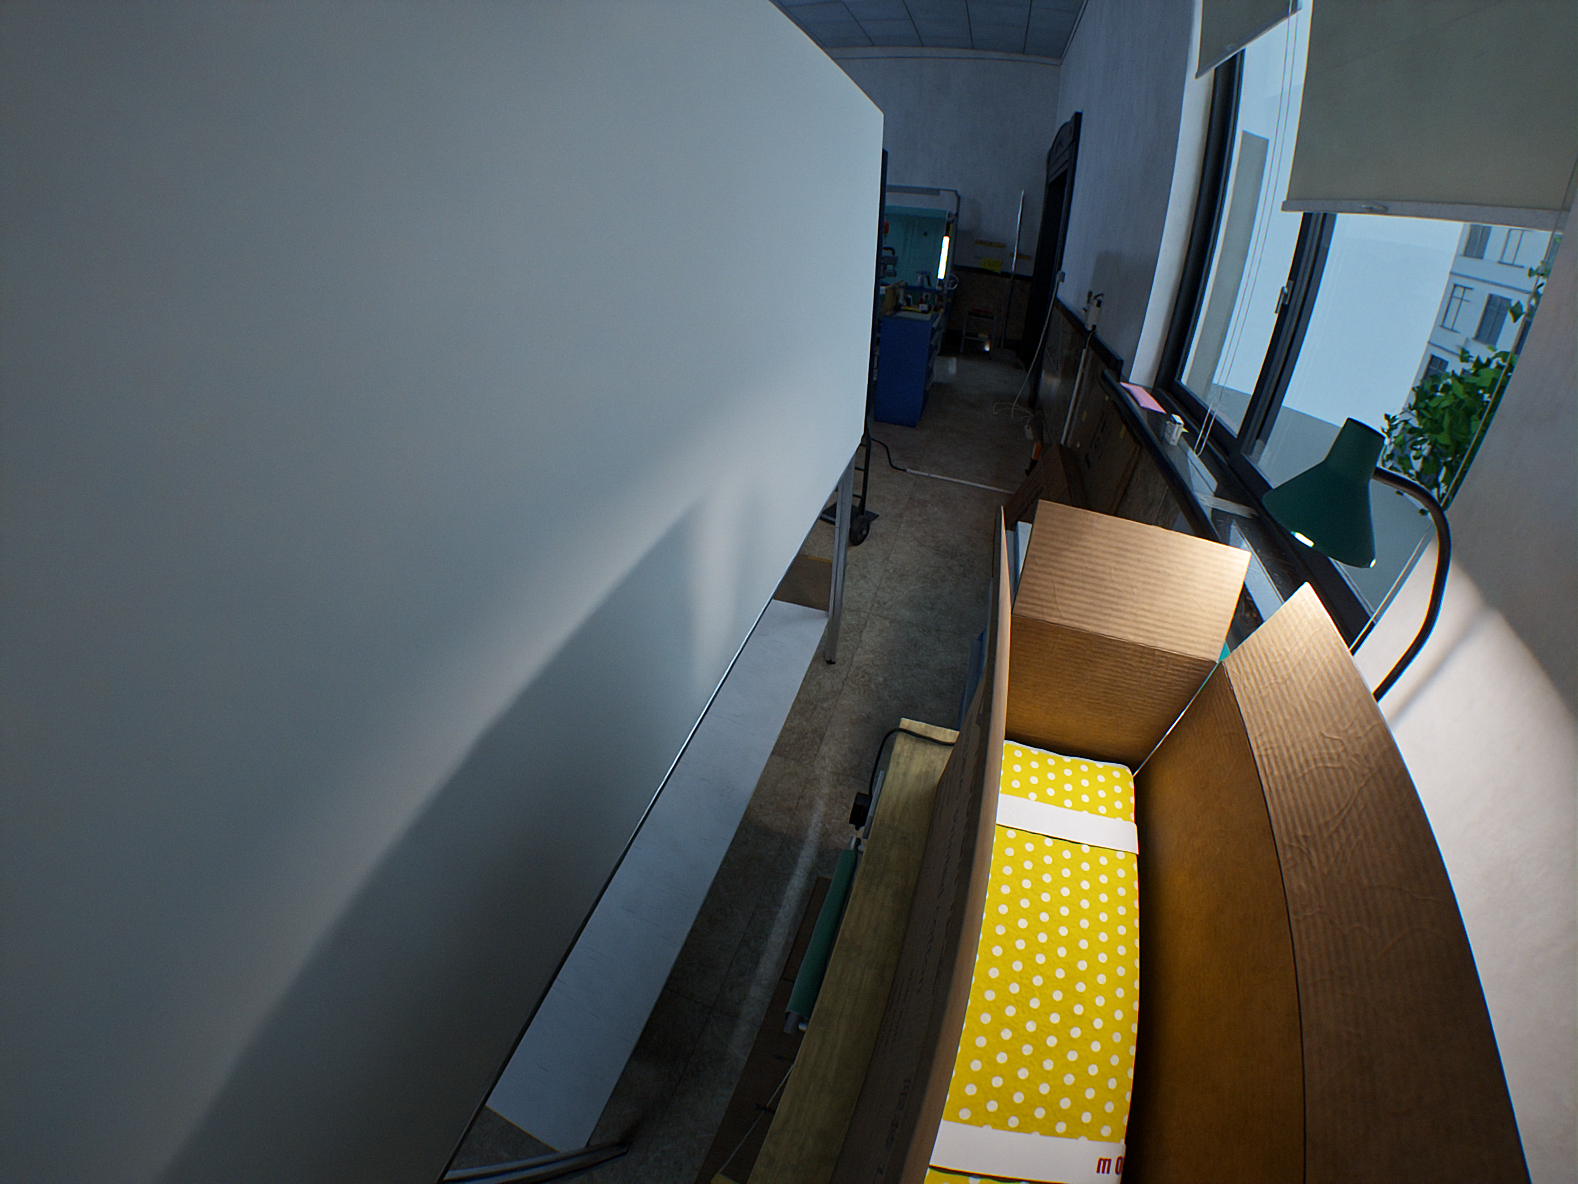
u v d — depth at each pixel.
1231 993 0.264
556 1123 0.668
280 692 0.175
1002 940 0.425
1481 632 0.285
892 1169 0.112
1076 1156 0.253
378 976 0.226
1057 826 0.517
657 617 0.535
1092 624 0.499
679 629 0.592
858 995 0.506
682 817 1.265
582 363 0.338
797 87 0.518
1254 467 1.007
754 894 1.314
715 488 0.605
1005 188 5.117
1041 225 5.104
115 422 0.089
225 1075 0.110
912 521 2.850
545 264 0.276
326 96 0.115
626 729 0.514
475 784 0.313
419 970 0.261
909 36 4.051
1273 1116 0.157
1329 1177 0.095
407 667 0.249
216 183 0.093
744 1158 0.664
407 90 0.146
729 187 0.451
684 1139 0.800
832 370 0.996
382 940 0.232
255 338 0.134
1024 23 3.212
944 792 0.629
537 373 0.300
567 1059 0.779
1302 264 0.766
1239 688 0.413
